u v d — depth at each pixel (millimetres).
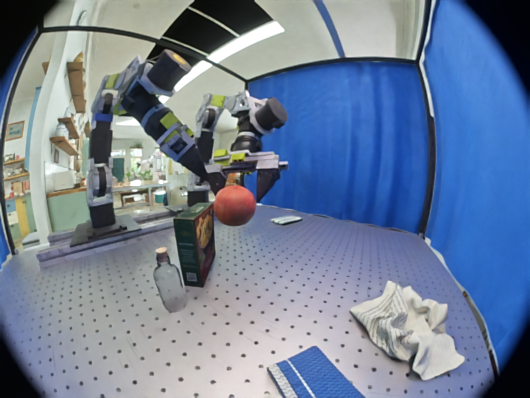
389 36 879
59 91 447
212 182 346
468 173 185
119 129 4975
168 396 69
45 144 482
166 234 476
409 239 469
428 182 438
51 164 670
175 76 165
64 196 766
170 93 194
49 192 652
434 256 317
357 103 584
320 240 493
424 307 131
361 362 113
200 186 703
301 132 781
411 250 381
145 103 185
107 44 799
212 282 278
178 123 197
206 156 601
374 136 572
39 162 437
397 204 576
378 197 623
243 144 339
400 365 86
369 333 147
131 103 171
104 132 291
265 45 1741
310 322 193
